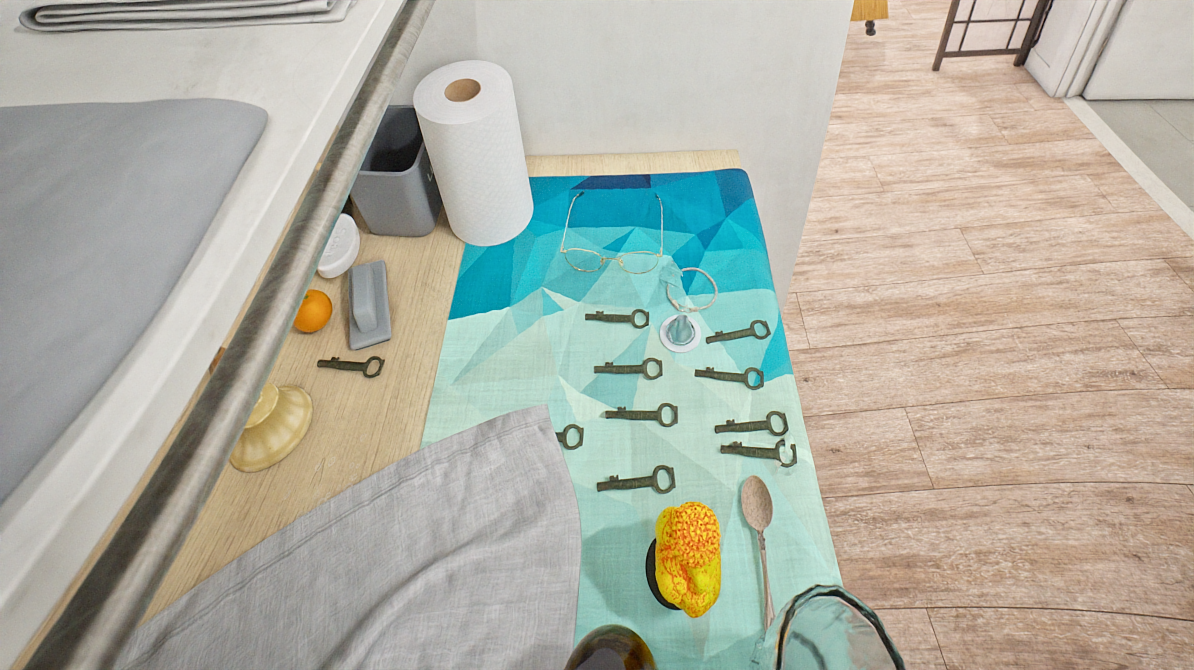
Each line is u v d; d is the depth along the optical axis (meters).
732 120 0.950
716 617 0.481
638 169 0.943
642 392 0.644
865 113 2.379
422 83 0.758
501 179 0.766
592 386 0.650
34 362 0.204
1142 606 1.134
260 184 0.290
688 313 0.729
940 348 1.544
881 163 2.147
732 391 0.643
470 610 0.484
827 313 1.652
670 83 0.906
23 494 0.184
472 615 0.482
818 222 1.932
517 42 0.856
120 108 0.314
